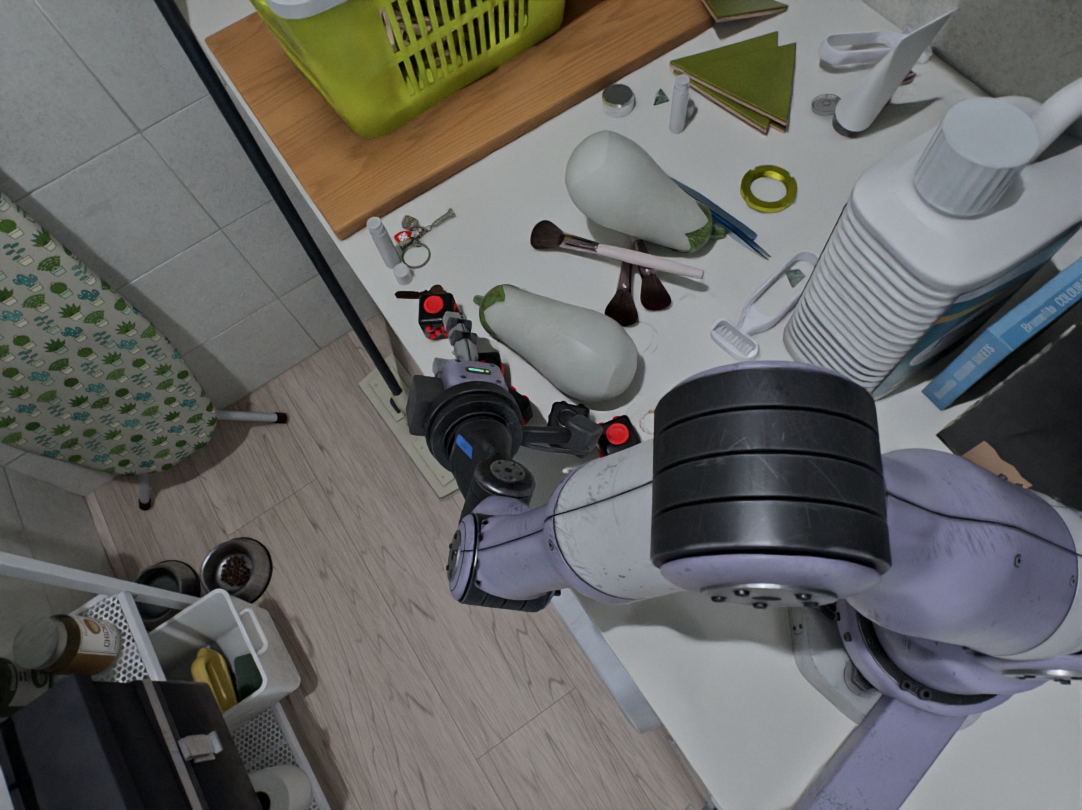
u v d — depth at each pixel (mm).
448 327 552
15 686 928
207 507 1598
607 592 244
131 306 1129
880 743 410
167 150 1094
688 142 714
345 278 1583
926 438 571
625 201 571
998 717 487
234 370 1604
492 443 421
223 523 1579
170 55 983
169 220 1196
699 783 1085
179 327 1402
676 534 177
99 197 1087
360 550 1527
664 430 196
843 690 461
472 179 719
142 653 1013
